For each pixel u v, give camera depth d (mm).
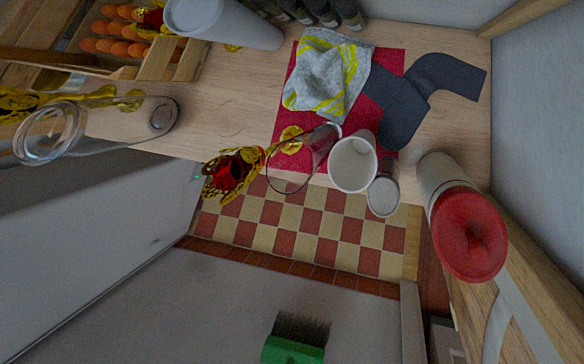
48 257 570
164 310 704
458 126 315
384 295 864
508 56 296
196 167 987
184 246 947
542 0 201
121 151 884
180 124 333
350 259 956
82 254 637
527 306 196
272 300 784
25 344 551
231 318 710
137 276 796
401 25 367
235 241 995
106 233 687
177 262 873
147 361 583
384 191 214
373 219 997
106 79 361
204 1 223
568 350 128
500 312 399
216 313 718
